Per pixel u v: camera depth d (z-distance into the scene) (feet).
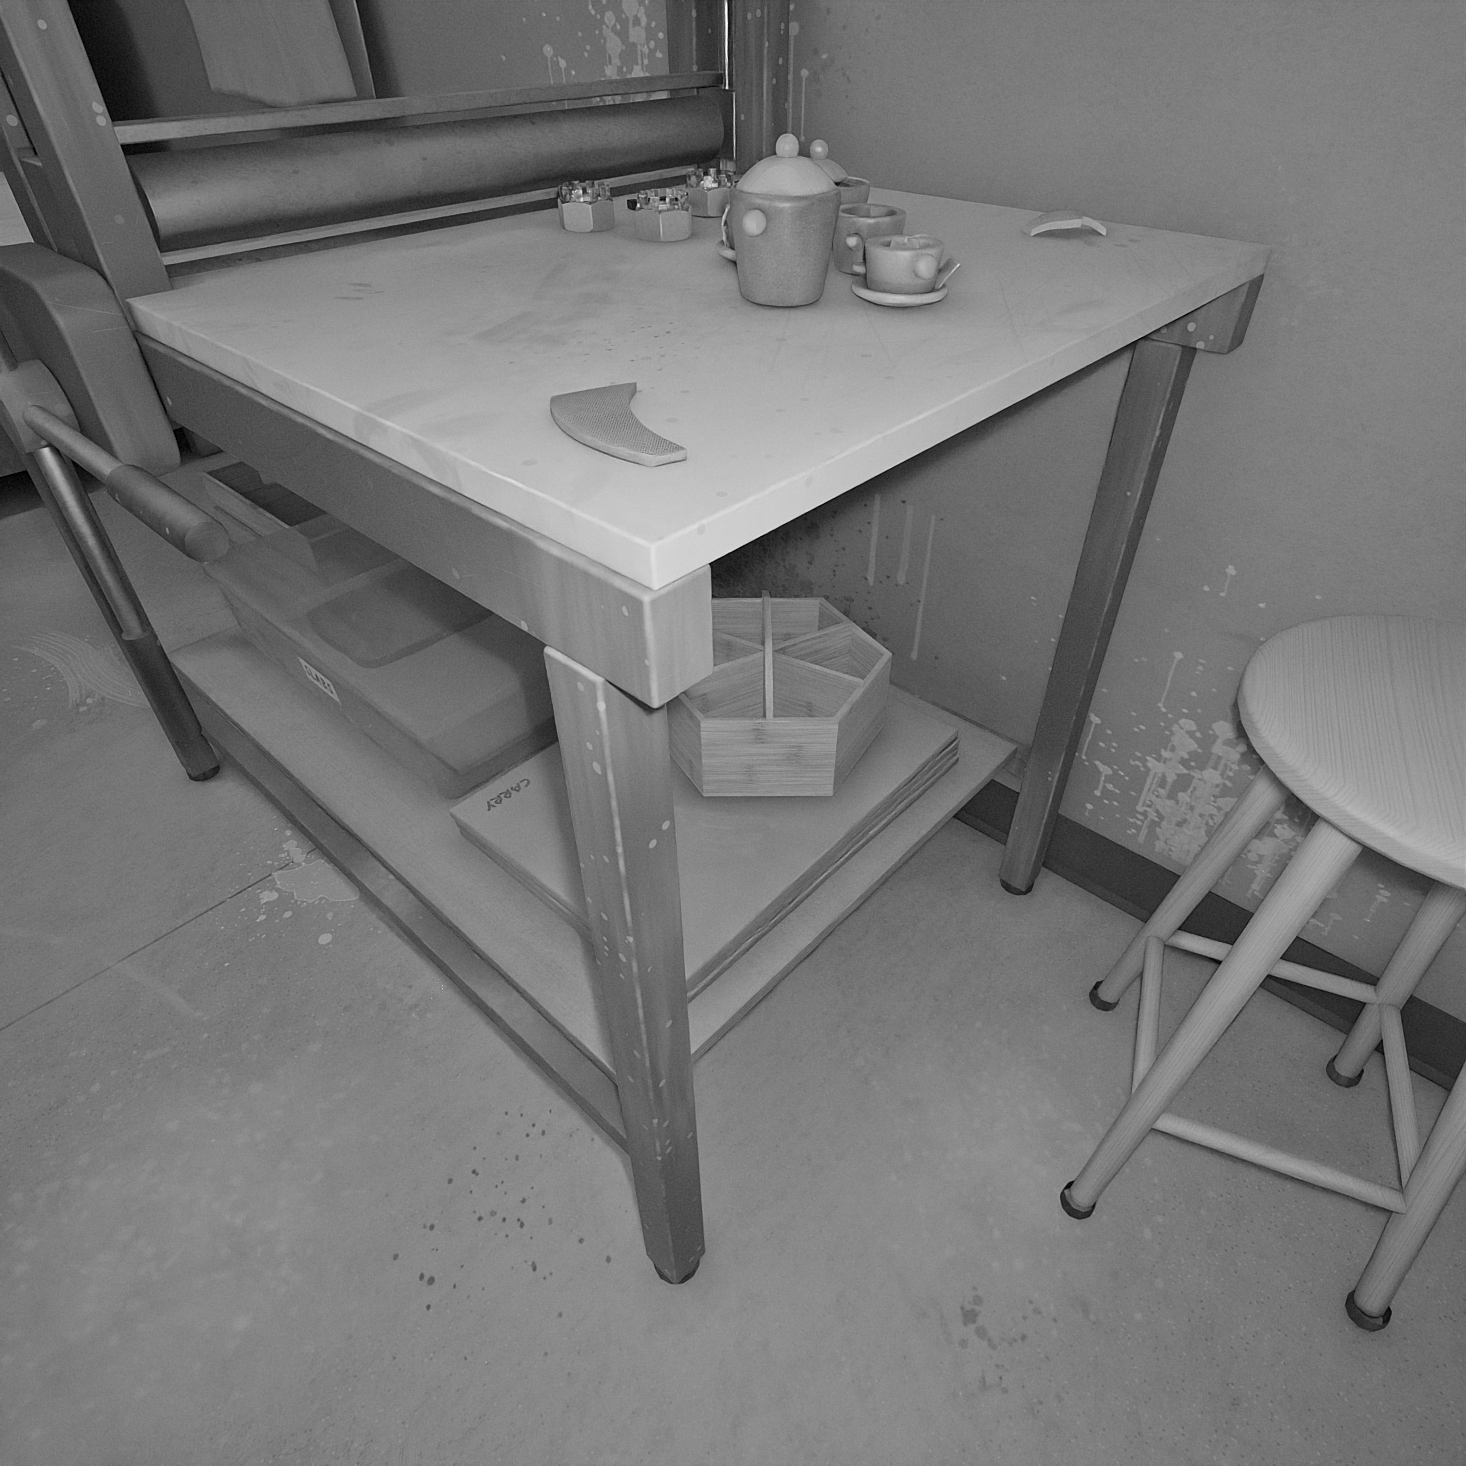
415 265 2.387
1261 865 3.686
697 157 3.368
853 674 3.734
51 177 2.033
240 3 4.961
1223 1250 3.126
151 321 2.086
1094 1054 3.694
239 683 4.261
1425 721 2.195
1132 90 2.744
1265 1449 2.704
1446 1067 3.551
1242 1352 2.895
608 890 1.804
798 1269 3.082
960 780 3.743
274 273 2.324
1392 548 2.853
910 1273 3.072
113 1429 2.744
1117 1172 3.049
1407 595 2.887
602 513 1.286
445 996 3.907
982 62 2.984
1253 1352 2.895
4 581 6.588
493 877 3.343
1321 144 2.510
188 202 2.269
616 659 1.379
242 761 3.928
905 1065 3.658
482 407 1.602
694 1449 2.706
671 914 1.923
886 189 3.227
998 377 1.722
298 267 2.372
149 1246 3.135
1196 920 4.025
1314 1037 3.752
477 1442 2.719
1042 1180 3.308
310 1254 3.119
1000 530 3.773
